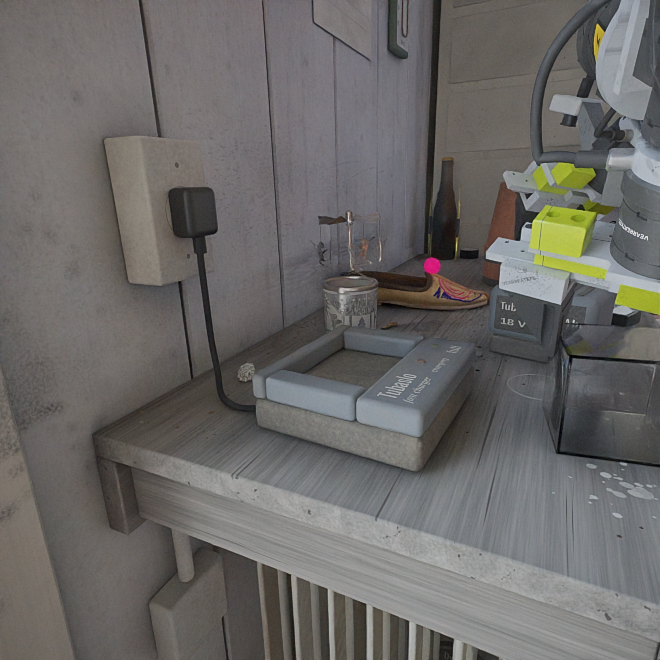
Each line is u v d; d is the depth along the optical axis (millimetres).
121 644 437
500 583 249
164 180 369
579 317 450
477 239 1193
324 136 685
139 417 401
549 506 280
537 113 244
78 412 368
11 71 299
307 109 632
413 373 351
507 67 1058
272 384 348
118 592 426
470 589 274
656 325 602
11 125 302
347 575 315
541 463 322
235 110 498
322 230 712
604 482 301
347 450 330
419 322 643
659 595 221
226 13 470
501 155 1116
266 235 576
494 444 346
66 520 369
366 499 290
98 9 347
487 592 270
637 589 225
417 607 296
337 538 309
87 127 349
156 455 348
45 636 338
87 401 374
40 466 345
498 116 1093
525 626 265
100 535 401
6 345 314
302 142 630
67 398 358
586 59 282
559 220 272
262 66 532
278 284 614
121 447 364
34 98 313
